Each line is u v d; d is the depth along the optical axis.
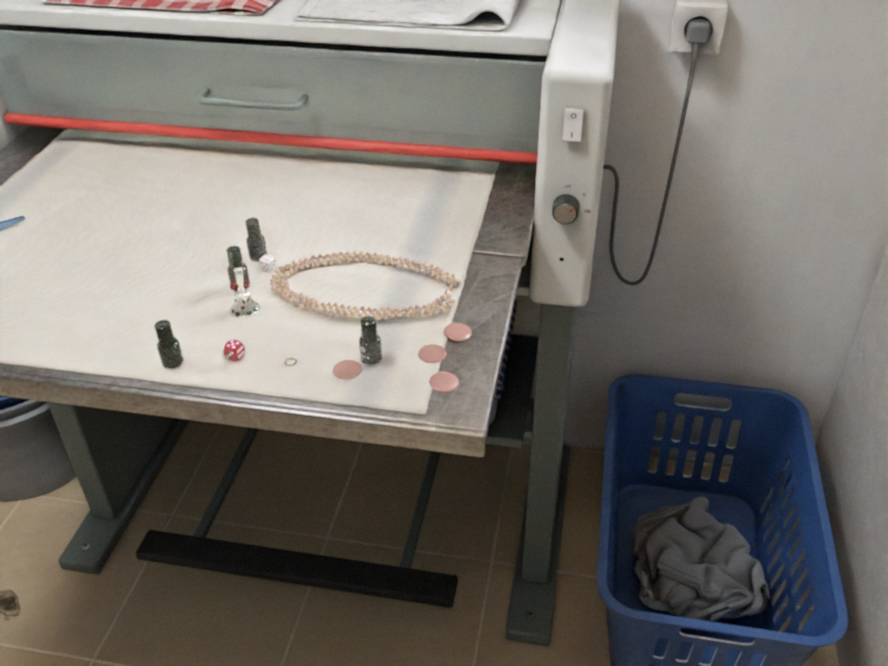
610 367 1.808
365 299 0.991
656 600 1.600
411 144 1.200
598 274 1.674
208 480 1.893
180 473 1.909
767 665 1.364
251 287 1.011
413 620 1.619
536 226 1.126
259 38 1.164
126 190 1.189
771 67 1.379
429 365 0.901
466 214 1.130
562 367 1.311
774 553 1.629
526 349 1.634
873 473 1.448
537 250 1.147
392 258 1.043
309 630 1.605
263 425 0.870
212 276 1.028
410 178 1.206
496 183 1.198
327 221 1.121
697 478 1.825
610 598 1.338
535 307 1.749
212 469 1.918
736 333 1.699
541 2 1.197
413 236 1.091
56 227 1.118
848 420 1.608
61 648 1.582
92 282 1.021
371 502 1.840
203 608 1.644
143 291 1.007
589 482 1.877
